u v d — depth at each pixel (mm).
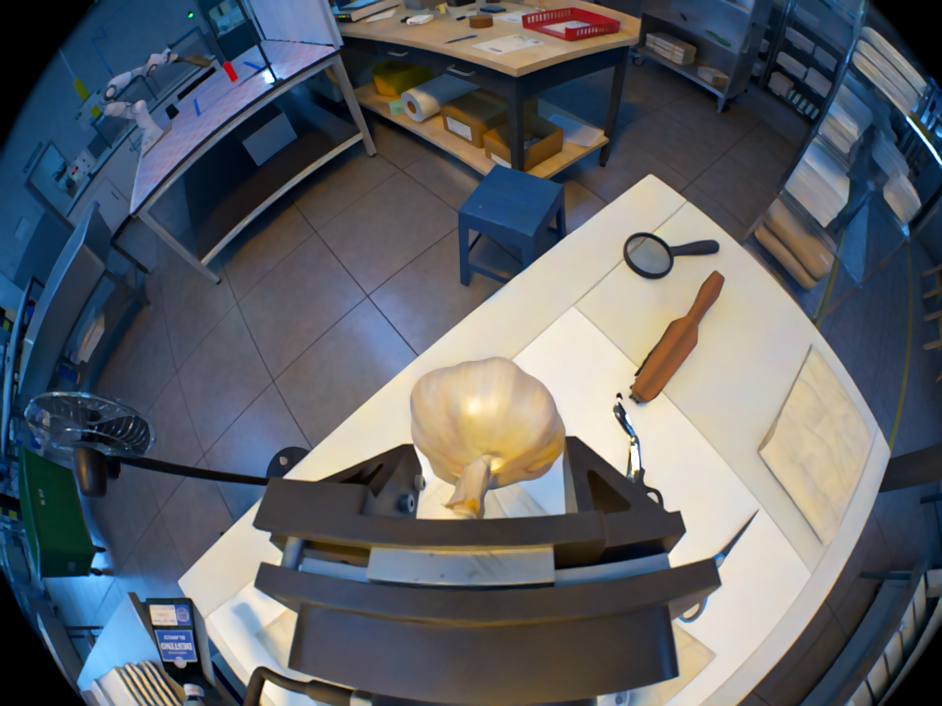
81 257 988
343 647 52
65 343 1132
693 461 410
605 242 530
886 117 698
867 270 1426
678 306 484
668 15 1658
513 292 511
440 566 67
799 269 1240
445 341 494
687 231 529
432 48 989
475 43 941
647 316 483
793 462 366
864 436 358
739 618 317
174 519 1273
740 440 410
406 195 1784
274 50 1456
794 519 354
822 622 789
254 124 1595
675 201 553
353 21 1304
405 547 71
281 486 83
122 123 2287
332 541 72
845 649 574
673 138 1850
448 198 1747
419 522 74
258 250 1780
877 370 1200
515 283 516
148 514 1281
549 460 127
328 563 73
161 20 1394
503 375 121
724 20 1434
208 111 1209
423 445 127
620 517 94
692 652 310
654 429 431
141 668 240
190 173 1942
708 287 450
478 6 1173
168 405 1502
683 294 490
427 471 438
